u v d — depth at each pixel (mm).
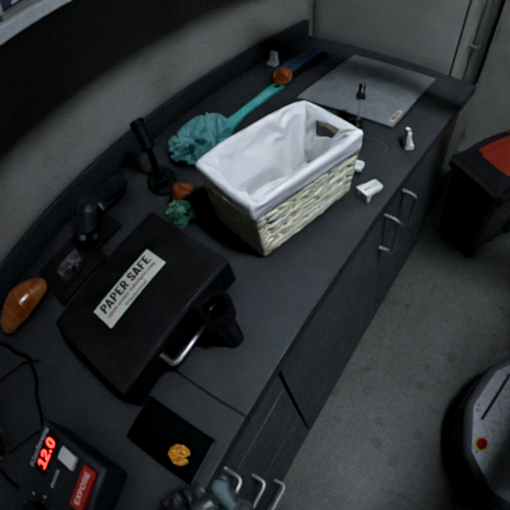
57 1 197
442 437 1339
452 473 1281
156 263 490
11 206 414
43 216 491
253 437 622
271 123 570
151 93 628
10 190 398
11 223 427
